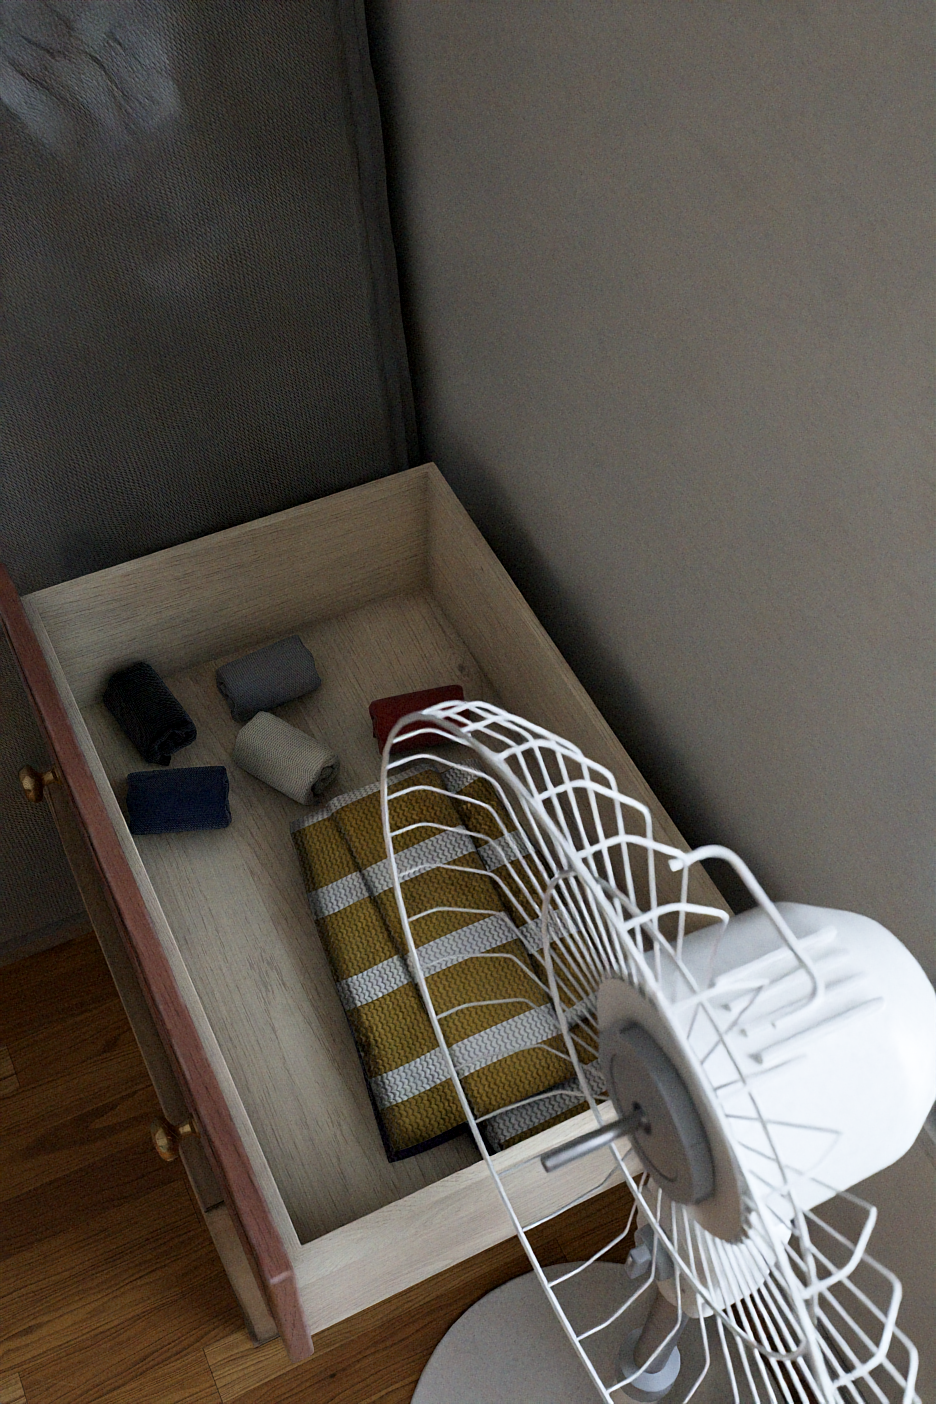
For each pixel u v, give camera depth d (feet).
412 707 4.567
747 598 3.522
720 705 3.854
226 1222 3.964
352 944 4.104
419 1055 3.902
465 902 4.102
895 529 2.882
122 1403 4.844
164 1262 5.110
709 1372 4.871
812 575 3.219
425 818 4.231
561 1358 4.872
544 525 4.536
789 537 3.252
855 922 2.187
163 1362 4.921
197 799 4.370
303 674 4.686
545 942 2.419
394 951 4.055
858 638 3.139
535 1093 3.817
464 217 4.277
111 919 4.343
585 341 3.837
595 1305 4.991
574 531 4.338
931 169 2.442
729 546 3.514
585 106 3.414
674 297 3.346
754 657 3.592
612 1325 4.947
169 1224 5.186
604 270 3.607
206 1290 5.058
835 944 2.104
